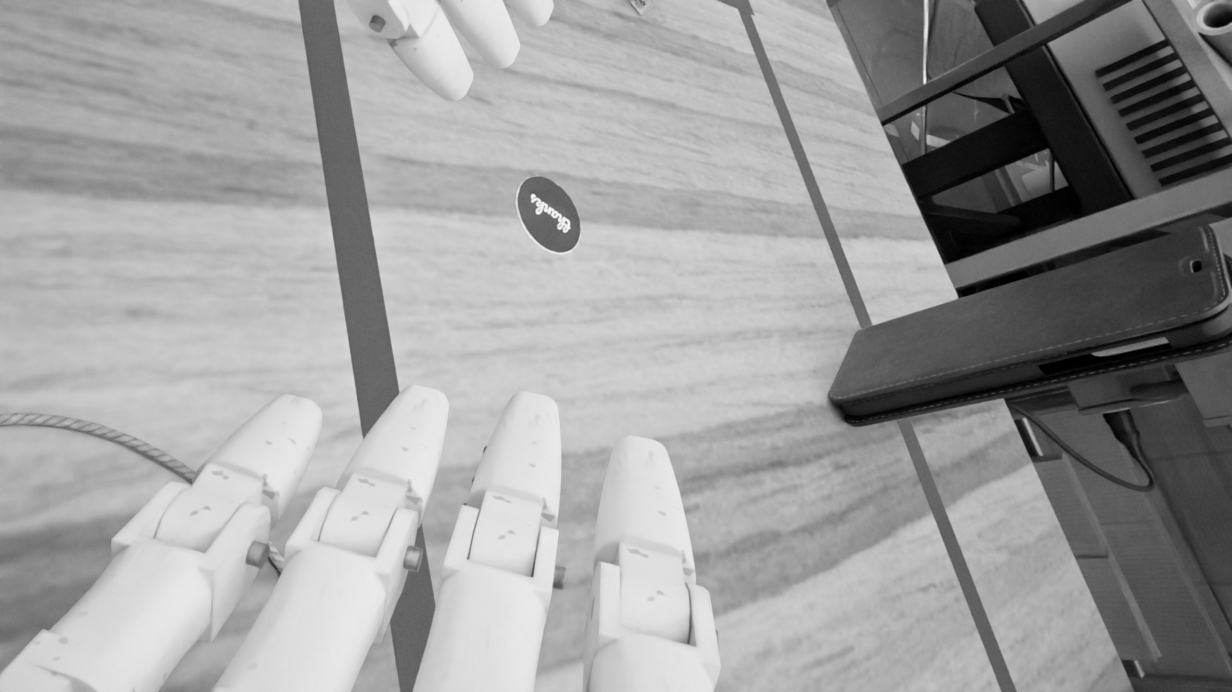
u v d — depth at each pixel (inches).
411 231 10.35
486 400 9.92
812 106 20.13
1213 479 52.08
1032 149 55.09
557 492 4.50
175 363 7.80
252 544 3.85
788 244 16.32
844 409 14.59
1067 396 62.14
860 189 19.74
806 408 14.16
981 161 57.60
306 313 8.91
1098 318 11.60
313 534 3.76
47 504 6.67
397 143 10.87
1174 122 46.56
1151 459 54.94
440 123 11.55
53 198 7.77
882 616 12.93
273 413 4.73
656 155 14.71
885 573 13.49
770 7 21.26
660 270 13.27
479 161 11.71
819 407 14.43
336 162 10.07
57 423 6.88
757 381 13.61
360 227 9.87
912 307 18.65
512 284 11.05
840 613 12.32
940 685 13.09
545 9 7.91
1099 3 46.43
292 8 10.75
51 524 6.62
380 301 9.58
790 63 20.45
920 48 132.50
